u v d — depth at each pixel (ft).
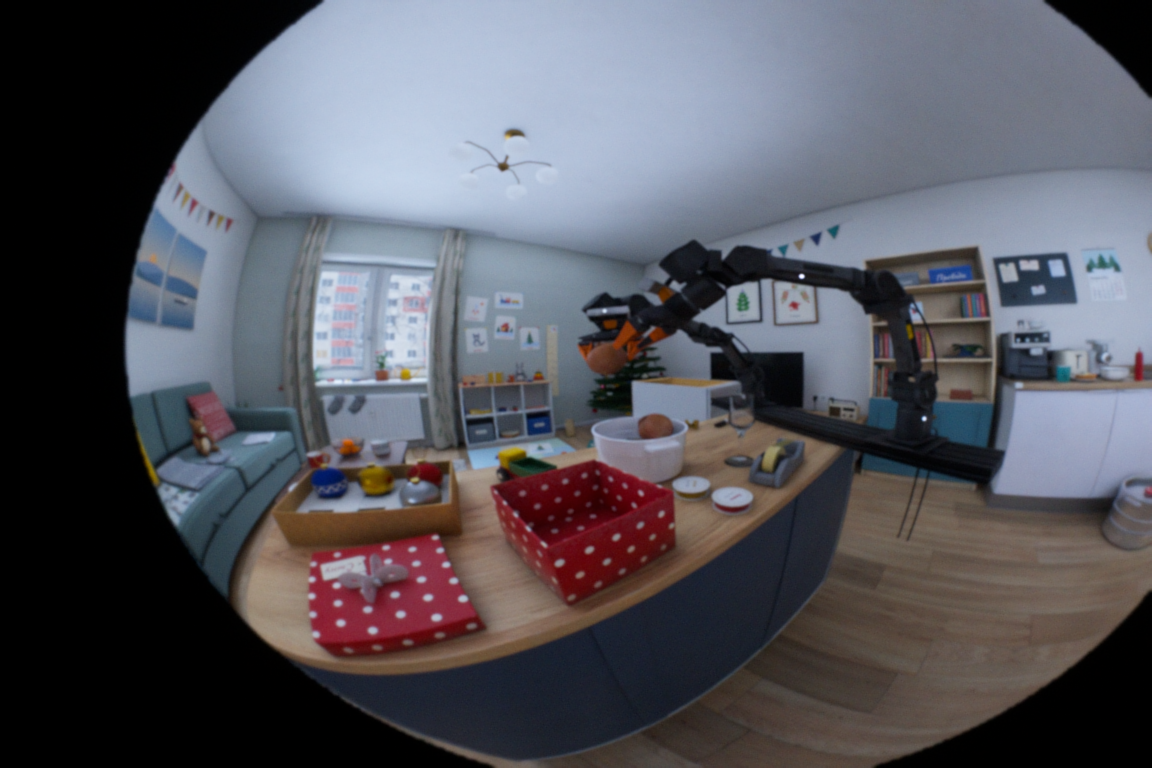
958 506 3.536
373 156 3.189
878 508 4.159
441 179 4.769
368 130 2.443
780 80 2.828
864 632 1.512
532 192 6.143
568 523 1.038
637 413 6.199
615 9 1.484
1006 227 4.051
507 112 3.222
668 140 4.551
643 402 6.084
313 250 4.350
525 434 8.560
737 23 1.767
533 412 9.527
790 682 1.020
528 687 0.305
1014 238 3.966
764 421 2.851
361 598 0.266
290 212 3.504
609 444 1.507
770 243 8.648
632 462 1.483
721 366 9.130
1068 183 2.584
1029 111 1.667
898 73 2.143
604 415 11.687
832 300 7.329
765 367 8.005
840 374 7.169
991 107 2.062
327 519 0.488
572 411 10.714
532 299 9.774
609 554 0.693
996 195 4.037
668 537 0.892
